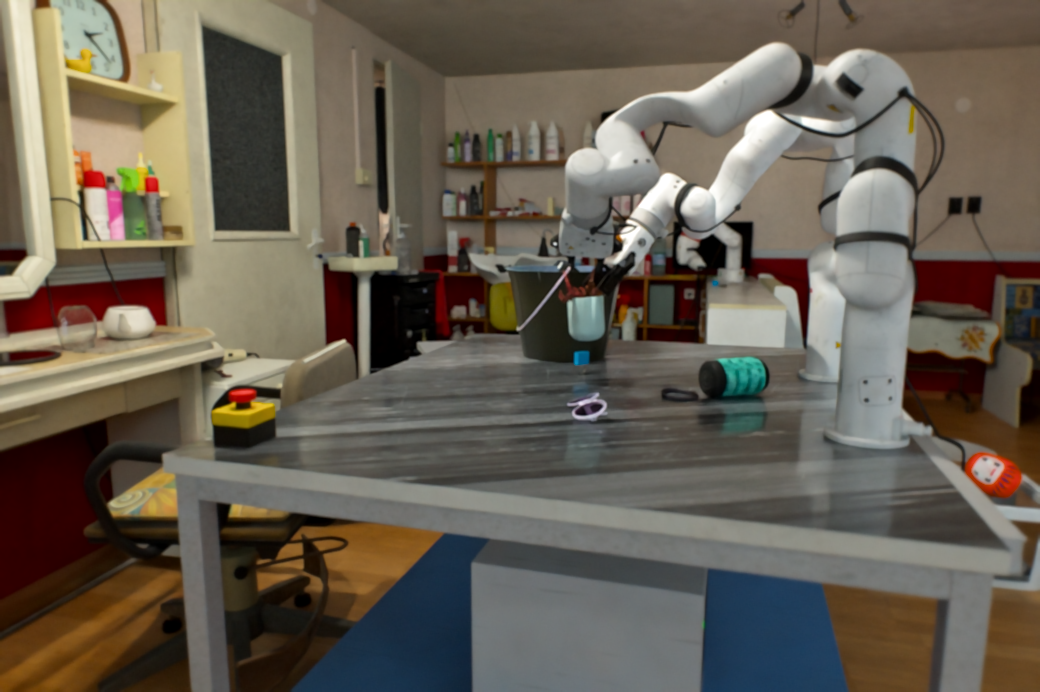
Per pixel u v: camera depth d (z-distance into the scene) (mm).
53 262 1977
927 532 784
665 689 1083
